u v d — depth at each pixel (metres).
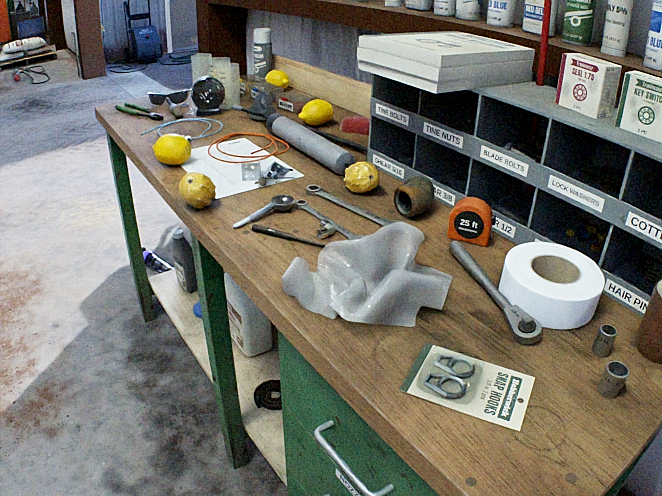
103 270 2.358
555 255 0.759
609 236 0.731
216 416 1.641
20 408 1.581
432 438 0.530
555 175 0.784
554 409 0.560
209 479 1.422
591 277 0.706
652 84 0.664
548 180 0.798
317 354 0.656
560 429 0.533
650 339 0.614
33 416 1.558
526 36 1.036
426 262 0.836
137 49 6.488
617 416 0.542
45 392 1.663
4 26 8.450
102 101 5.006
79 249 2.514
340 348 0.656
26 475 1.345
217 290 1.132
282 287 0.768
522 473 0.484
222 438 1.563
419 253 0.859
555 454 0.502
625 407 0.553
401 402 0.577
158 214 2.860
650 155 0.638
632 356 0.632
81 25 5.631
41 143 3.930
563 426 0.536
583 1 0.944
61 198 3.027
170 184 1.078
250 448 1.534
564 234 0.919
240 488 1.402
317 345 0.660
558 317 0.676
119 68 6.472
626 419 0.536
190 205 0.994
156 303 2.158
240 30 2.422
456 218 0.877
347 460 0.739
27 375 1.725
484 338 0.674
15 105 5.072
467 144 0.926
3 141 4.017
